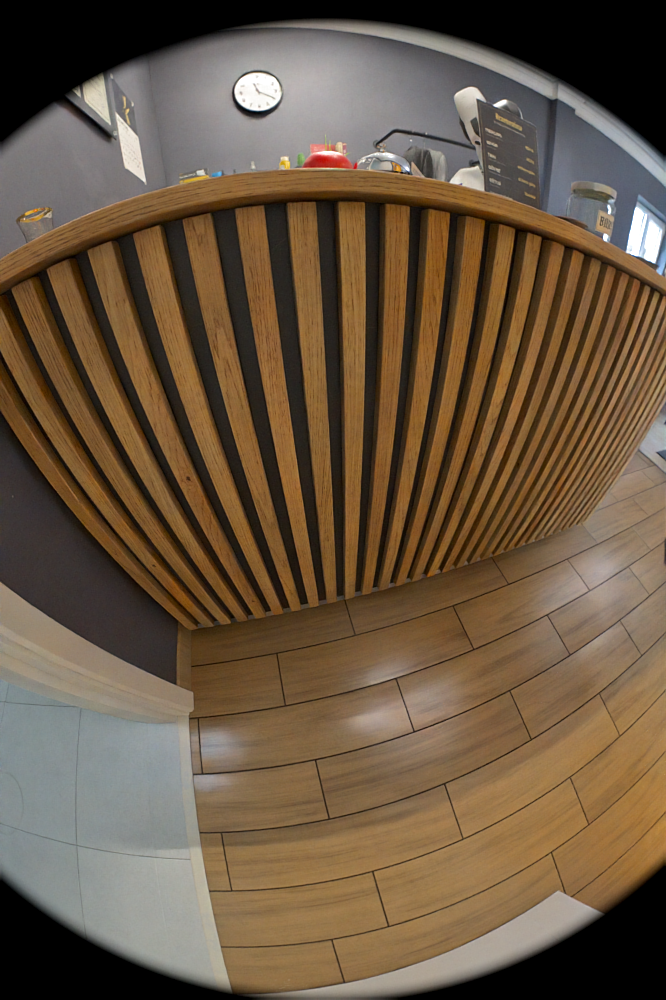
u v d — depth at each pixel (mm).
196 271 241
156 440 395
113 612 515
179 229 214
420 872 380
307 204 214
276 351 332
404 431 482
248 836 464
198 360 332
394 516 626
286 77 636
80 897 248
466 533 762
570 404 514
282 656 820
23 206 220
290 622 898
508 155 226
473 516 708
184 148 859
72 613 391
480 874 347
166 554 547
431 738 625
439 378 424
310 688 750
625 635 705
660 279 257
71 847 349
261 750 629
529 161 230
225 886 362
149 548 540
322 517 574
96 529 455
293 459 459
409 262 292
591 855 290
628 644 680
